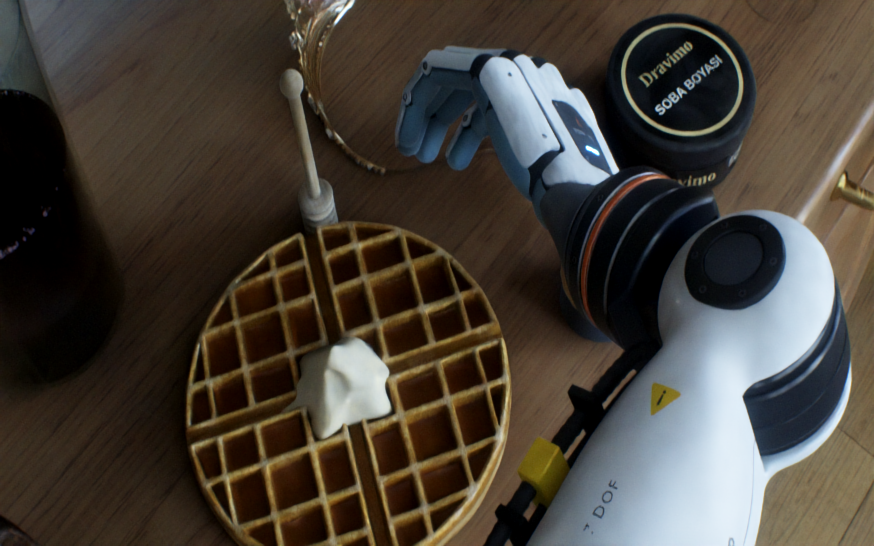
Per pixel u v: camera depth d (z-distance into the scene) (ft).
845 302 4.191
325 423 1.820
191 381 1.891
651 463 1.138
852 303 4.871
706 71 2.028
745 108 1.984
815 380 1.209
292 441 1.846
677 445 1.141
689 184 2.034
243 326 1.943
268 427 1.856
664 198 1.363
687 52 2.052
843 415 4.626
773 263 1.198
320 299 1.975
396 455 1.823
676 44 2.062
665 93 2.010
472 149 1.934
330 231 2.023
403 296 1.961
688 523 1.111
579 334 1.945
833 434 4.590
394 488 1.796
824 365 1.209
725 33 2.070
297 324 1.949
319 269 2.004
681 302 1.246
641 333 1.389
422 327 1.921
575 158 1.542
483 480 1.777
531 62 1.671
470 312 1.939
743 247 1.232
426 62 1.715
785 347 1.177
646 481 1.130
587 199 1.448
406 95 1.762
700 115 1.982
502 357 1.874
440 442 1.829
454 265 1.965
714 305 1.206
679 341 1.208
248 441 1.852
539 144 1.531
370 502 1.793
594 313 1.441
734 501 1.143
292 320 1.952
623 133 2.015
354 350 1.825
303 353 1.905
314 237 2.036
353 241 1.999
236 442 1.852
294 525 1.777
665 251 1.350
